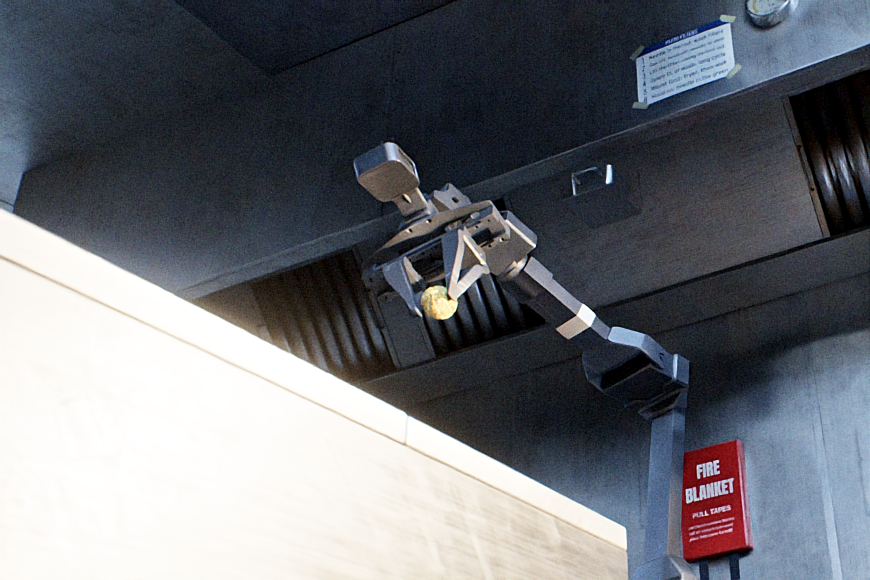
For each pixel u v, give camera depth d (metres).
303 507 0.498
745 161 2.638
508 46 2.284
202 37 2.446
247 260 2.320
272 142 2.459
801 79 1.974
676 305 2.774
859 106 2.579
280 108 2.500
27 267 0.403
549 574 0.684
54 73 2.504
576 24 2.230
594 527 0.756
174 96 2.601
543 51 2.235
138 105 2.617
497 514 0.646
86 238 2.573
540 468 2.867
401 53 2.414
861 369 2.622
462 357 2.902
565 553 0.709
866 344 2.645
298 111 2.470
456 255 1.002
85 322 0.418
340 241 2.276
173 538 0.429
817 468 2.558
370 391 3.024
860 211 2.594
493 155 2.163
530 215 2.806
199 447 0.452
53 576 0.381
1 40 2.408
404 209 1.062
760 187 2.642
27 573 0.373
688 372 1.294
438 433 0.611
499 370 2.993
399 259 1.025
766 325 2.780
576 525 0.733
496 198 2.818
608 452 2.805
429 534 0.579
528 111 2.177
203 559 0.439
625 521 2.700
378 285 1.067
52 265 0.412
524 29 2.287
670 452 1.259
